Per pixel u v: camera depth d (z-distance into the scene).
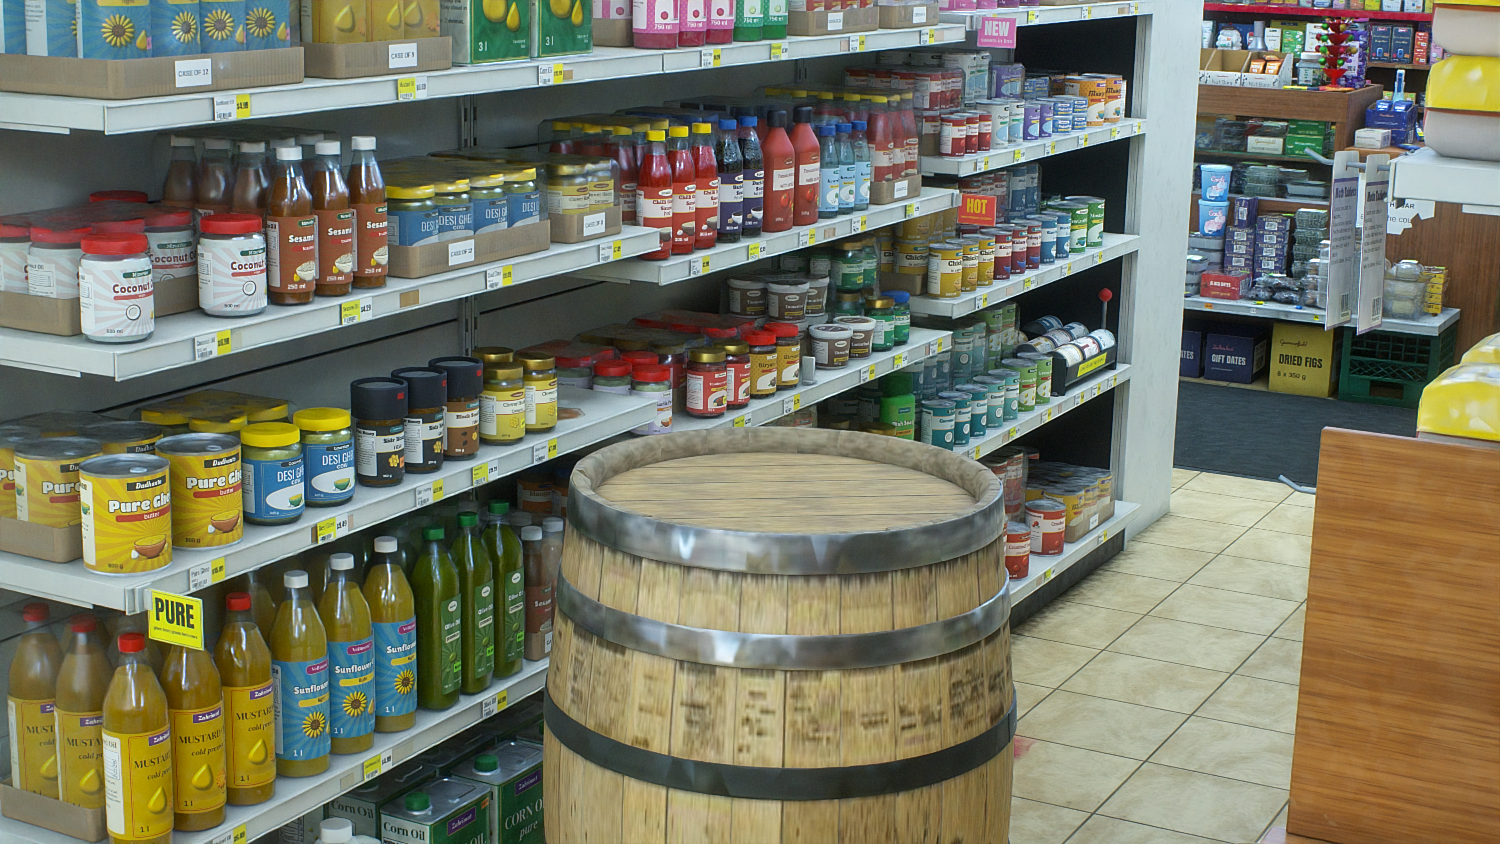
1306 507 6.353
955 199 4.583
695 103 4.011
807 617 2.812
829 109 4.396
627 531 2.879
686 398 3.848
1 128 2.801
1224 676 4.926
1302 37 9.573
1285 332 7.839
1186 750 4.485
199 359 2.626
